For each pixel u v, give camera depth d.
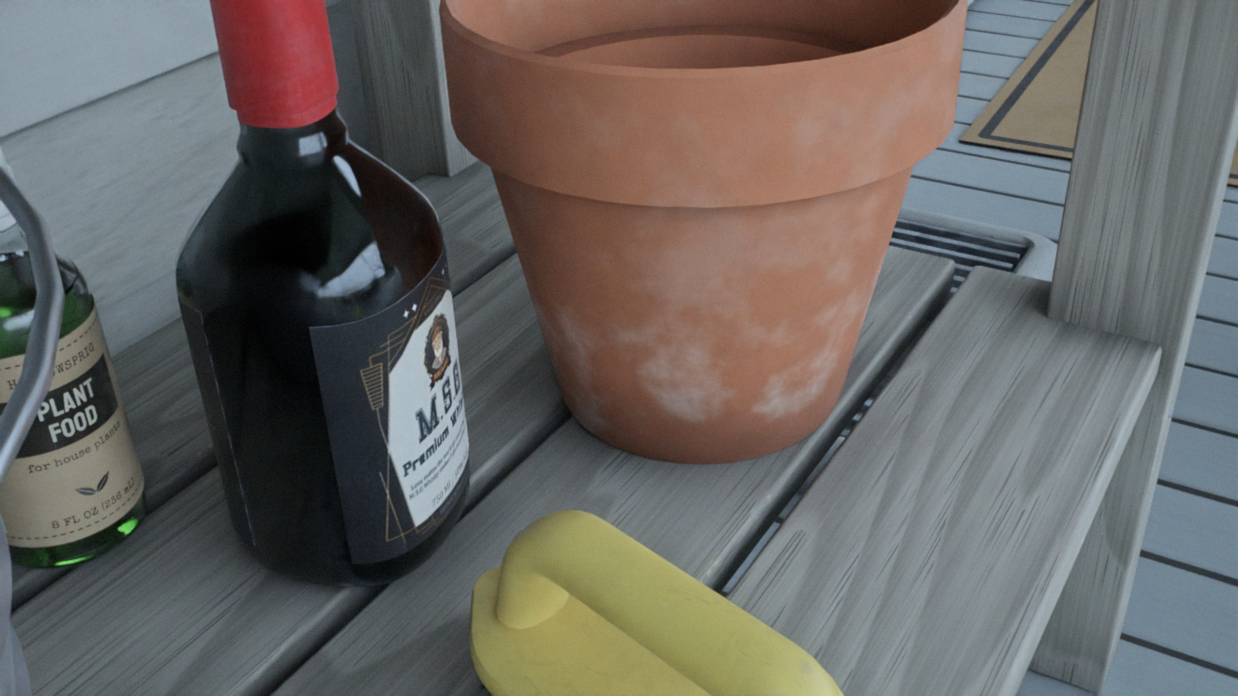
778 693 0.337
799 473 0.564
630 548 0.385
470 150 0.497
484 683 0.413
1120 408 0.584
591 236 0.486
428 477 0.485
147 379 0.631
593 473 0.555
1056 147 1.432
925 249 1.146
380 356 0.443
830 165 0.451
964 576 0.492
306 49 0.414
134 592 0.499
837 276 0.506
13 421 0.181
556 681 0.404
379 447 0.459
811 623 0.473
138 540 0.526
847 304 0.526
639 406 0.540
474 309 0.681
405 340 0.451
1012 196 1.339
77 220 0.696
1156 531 0.876
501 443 0.576
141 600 0.495
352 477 0.461
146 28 0.701
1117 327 0.638
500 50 0.454
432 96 0.805
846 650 0.460
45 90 0.655
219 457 0.481
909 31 0.558
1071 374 0.610
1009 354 0.627
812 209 0.473
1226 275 1.180
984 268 0.703
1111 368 0.613
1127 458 0.669
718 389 0.525
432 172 0.836
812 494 0.538
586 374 0.547
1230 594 0.822
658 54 0.617
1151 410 0.649
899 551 0.505
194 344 0.452
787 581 0.492
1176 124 0.578
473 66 0.471
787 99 0.432
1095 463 0.550
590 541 0.388
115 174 0.711
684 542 0.514
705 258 0.478
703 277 0.484
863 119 0.448
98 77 0.680
